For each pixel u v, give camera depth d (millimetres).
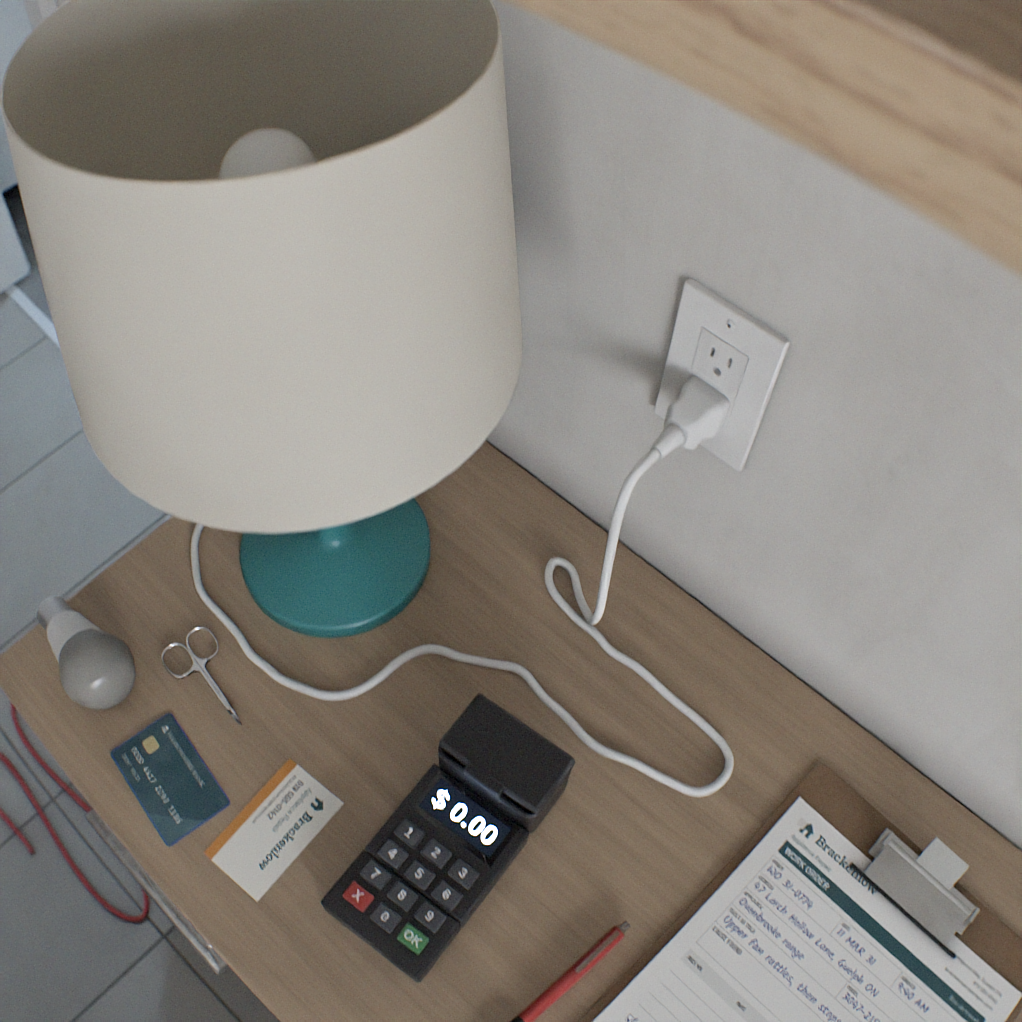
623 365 636
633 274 575
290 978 573
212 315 380
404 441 471
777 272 496
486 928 600
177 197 337
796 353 522
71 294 397
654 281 566
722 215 498
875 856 632
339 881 589
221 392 413
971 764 627
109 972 1314
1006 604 519
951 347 446
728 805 655
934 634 579
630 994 575
